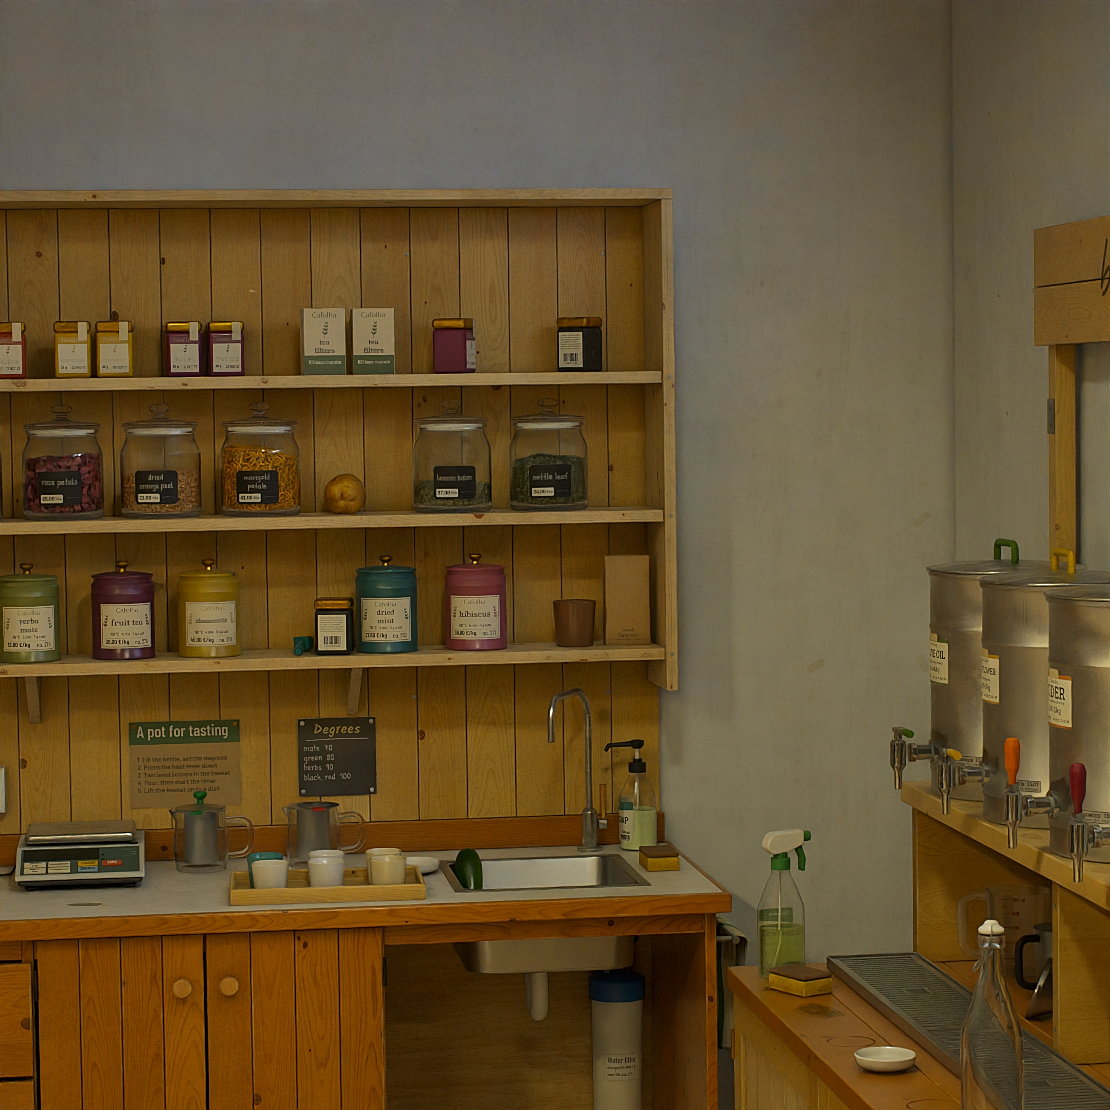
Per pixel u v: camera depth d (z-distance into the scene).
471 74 5.447
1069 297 4.675
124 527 5.191
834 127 5.553
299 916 4.880
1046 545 5.052
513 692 5.505
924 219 5.588
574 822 5.534
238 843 5.443
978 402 5.445
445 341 5.343
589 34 5.475
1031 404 5.120
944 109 5.582
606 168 5.494
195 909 4.903
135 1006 4.872
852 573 5.605
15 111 5.330
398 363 5.440
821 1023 4.402
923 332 5.599
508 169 5.467
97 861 5.136
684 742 5.575
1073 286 4.653
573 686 5.521
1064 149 4.907
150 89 5.363
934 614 4.669
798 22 5.532
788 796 5.610
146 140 5.367
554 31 5.465
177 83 5.370
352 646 5.313
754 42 5.522
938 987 4.574
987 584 4.361
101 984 4.862
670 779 5.574
